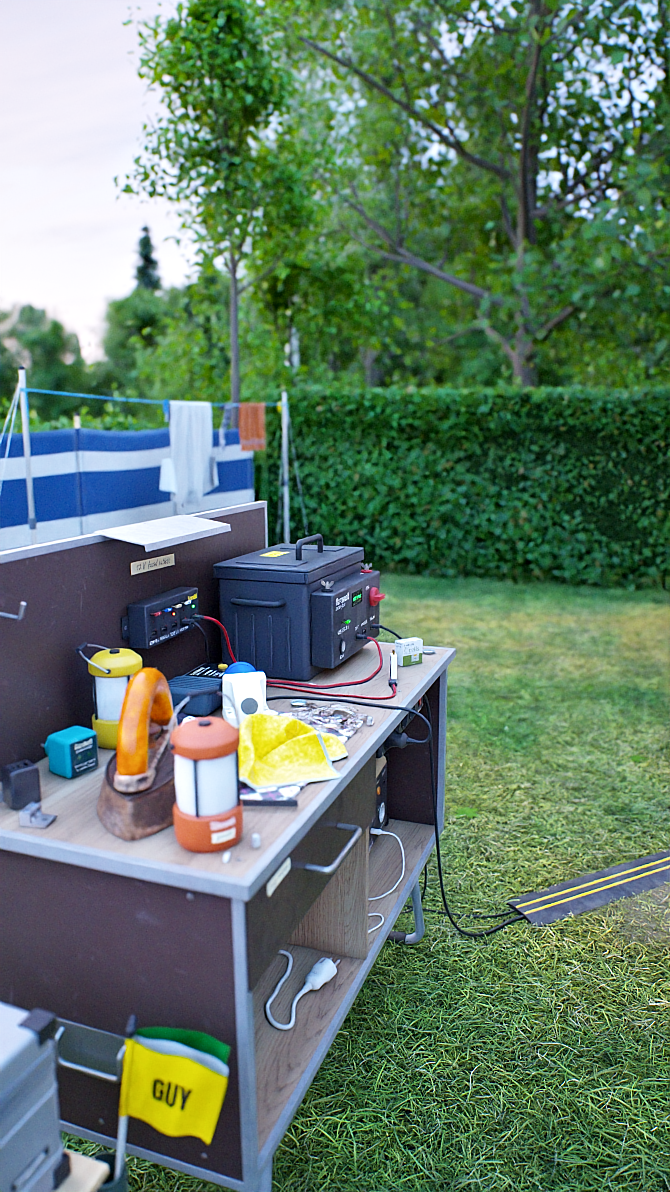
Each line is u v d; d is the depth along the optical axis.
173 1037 0.954
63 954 1.092
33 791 1.151
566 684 4.122
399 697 1.613
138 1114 0.933
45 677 1.310
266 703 1.582
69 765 1.233
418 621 5.475
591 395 6.058
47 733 1.322
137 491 4.891
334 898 1.512
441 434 6.529
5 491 3.915
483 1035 1.737
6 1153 0.803
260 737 1.296
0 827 1.089
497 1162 1.409
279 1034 1.326
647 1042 1.707
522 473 6.394
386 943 2.058
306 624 1.688
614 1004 1.825
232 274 7.089
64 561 1.337
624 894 2.255
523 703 3.850
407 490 6.643
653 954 1.999
